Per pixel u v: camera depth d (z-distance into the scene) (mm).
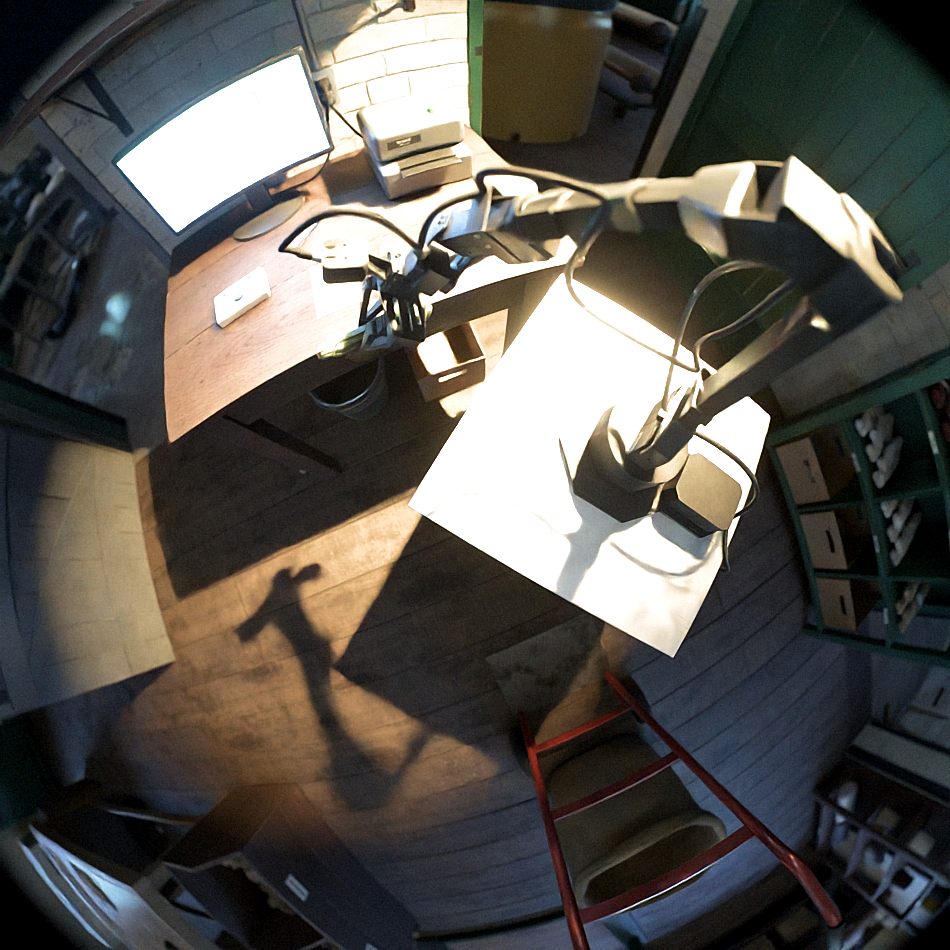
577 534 507
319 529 1258
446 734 1173
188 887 427
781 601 1260
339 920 653
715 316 1310
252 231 552
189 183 358
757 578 1272
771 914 880
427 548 1261
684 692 1207
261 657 1185
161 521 1236
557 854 466
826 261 93
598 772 981
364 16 242
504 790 1142
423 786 1136
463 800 1131
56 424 759
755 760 1154
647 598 497
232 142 337
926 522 679
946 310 371
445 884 1048
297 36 232
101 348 1346
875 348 740
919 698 1100
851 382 917
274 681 1174
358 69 378
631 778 622
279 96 297
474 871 1069
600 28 723
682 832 760
